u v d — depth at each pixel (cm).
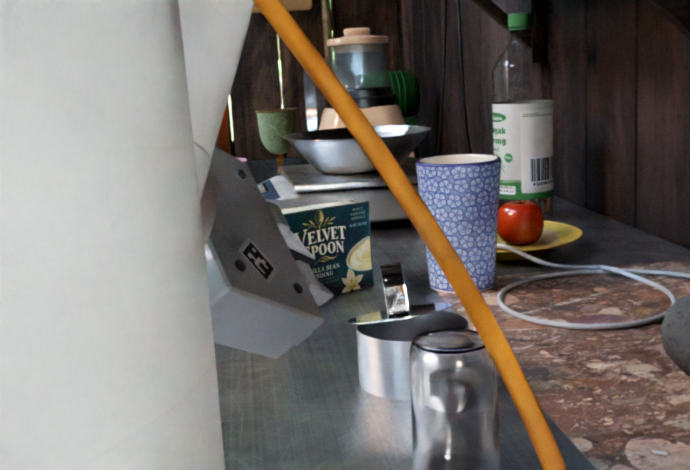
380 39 147.9
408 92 208.2
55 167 7.8
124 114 8.4
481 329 17.7
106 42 8.1
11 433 7.8
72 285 8.1
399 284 60.7
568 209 126.5
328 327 76.9
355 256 87.8
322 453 52.2
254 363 68.7
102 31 8.0
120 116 8.4
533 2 136.8
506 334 71.9
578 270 89.2
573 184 132.1
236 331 41.7
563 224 105.9
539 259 92.2
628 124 111.8
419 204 17.9
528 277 87.6
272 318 42.3
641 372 61.8
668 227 103.4
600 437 51.9
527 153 116.5
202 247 10.9
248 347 43.6
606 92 117.6
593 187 124.6
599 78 119.5
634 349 66.5
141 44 8.6
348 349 70.7
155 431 9.3
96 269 8.3
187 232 10.0
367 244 88.6
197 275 10.5
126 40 8.3
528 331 72.3
